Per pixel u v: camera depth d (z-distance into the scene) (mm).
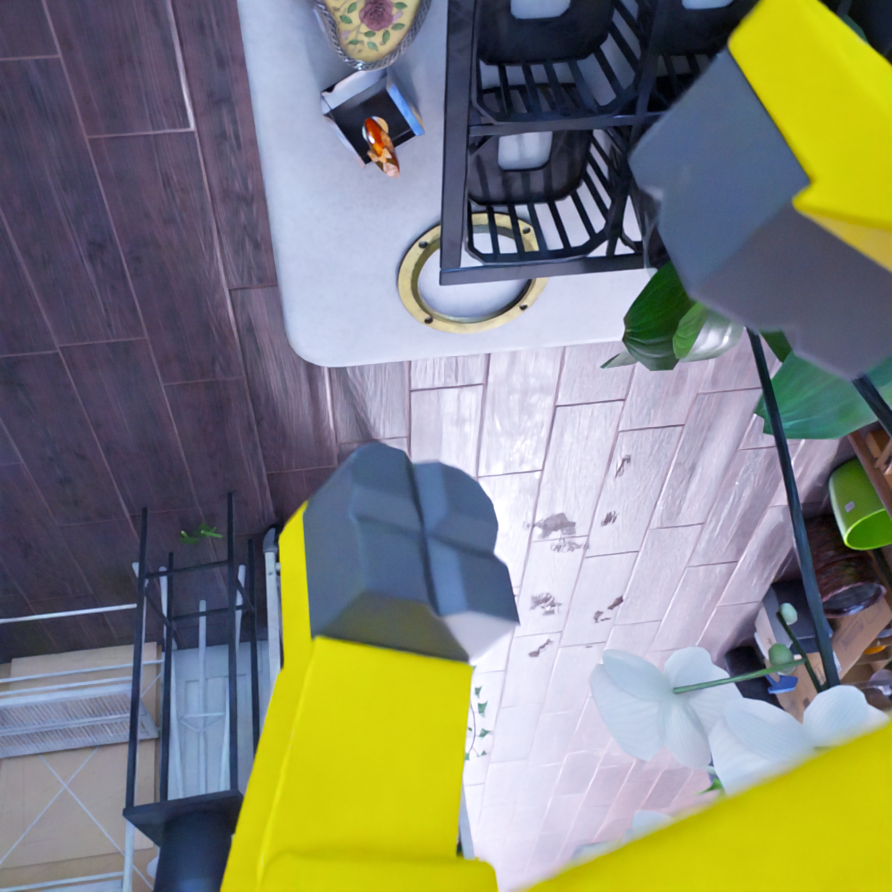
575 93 645
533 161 689
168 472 2087
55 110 1389
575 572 2701
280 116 632
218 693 2651
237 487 2165
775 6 58
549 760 3925
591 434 2196
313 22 585
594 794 4380
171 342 1783
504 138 670
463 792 1907
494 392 2029
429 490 94
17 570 2301
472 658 93
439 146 667
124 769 2482
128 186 1506
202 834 1757
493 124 587
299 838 81
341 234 716
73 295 1663
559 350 1953
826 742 392
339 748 84
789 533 2698
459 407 2052
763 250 55
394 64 614
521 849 4953
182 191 1528
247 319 1765
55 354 1766
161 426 1965
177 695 2646
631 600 2888
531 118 591
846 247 56
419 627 87
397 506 89
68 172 1472
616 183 644
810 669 434
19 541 2210
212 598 2532
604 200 726
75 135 1425
